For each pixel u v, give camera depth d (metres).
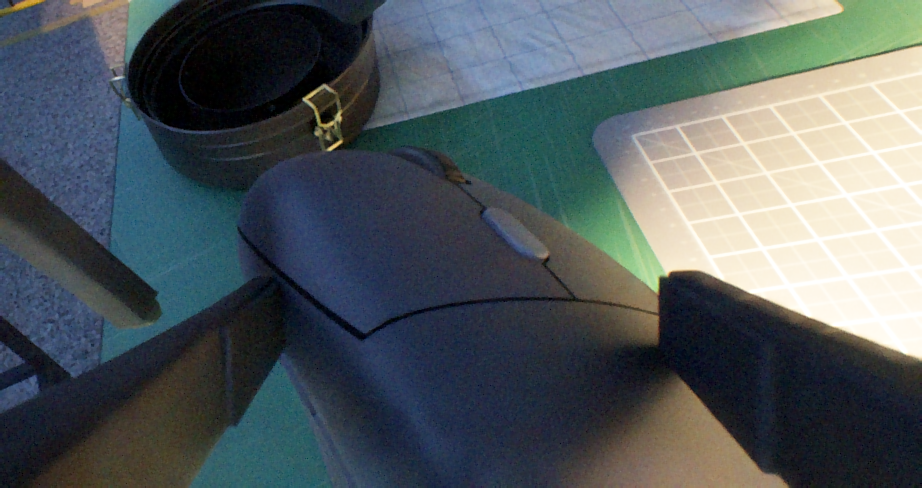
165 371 0.060
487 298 0.080
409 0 0.595
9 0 2.159
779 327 0.054
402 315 0.078
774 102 0.406
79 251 0.082
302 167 0.109
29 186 0.082
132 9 0.774
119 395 0.053
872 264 0.336
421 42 0.557
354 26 0.538
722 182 0.389
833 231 0.351
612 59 0.473
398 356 0.074
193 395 0.065
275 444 0.401
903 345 0.311
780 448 0.053
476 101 0.497
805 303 0.337
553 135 0.455
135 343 0.486
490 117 0.485
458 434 0.066
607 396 0.070
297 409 0.409
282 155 0.495
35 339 1.546
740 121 0.407
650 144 0.421
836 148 0.376
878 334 0.317
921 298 0.319
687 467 0.068
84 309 1.544
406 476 0.069
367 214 0.094
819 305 0.334
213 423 0.070
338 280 0.085
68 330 1.524
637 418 0.069
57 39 2.353
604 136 0.437
